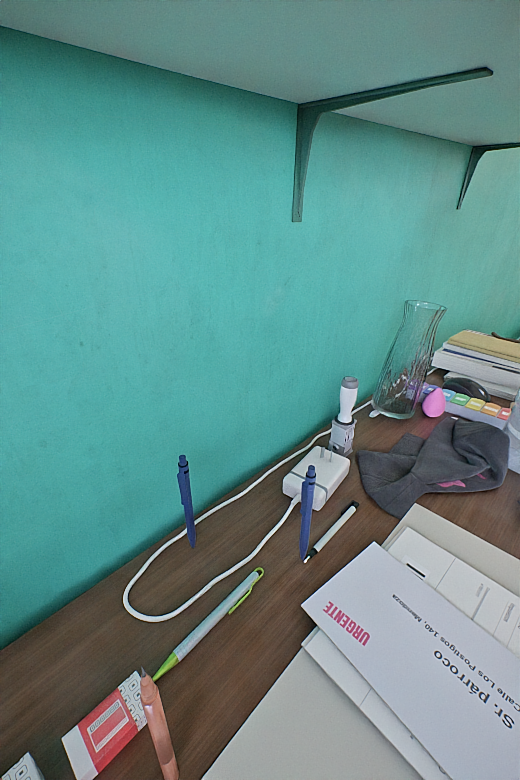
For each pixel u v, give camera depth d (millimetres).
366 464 547
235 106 339
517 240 1282
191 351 403
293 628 349
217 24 207
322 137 433
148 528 453
